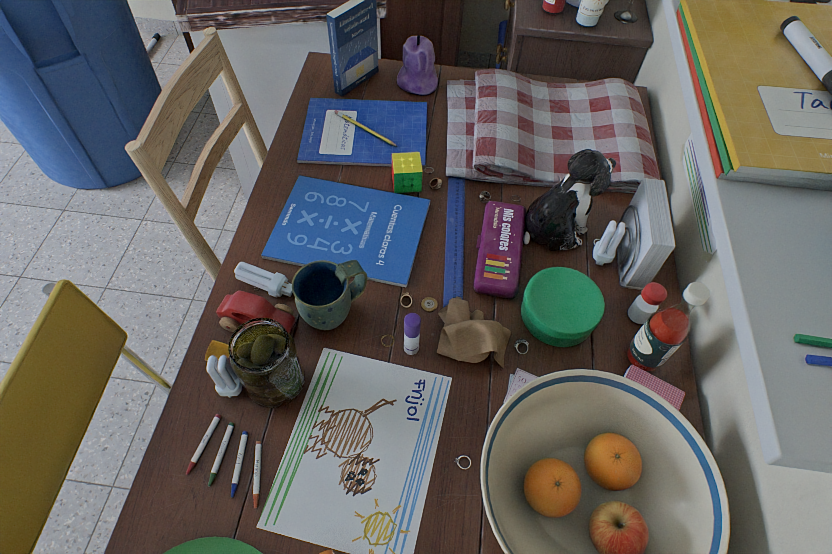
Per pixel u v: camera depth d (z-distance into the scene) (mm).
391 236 1015
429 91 1255
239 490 769
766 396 366
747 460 732
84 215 1999
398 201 1064
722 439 800
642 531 680
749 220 452
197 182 1162
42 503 819
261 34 1425
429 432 821
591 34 1333
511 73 1247
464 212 1067
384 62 1329
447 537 742
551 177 1107
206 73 1167
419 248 1015
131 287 1831
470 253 1012
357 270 861
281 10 1366
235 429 817
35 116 1761
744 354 396
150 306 1792
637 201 968
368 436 816
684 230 1020
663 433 765
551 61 1421
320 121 1191
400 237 1015
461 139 1161
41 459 814
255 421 825
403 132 1178
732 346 805
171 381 1649
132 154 965
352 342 903
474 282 948
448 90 1254
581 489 774
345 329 916
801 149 462
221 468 785
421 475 786
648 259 906
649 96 1309
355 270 860
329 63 1321
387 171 1124
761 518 688
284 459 794
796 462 346
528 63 1434
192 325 1757
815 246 438
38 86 1658
